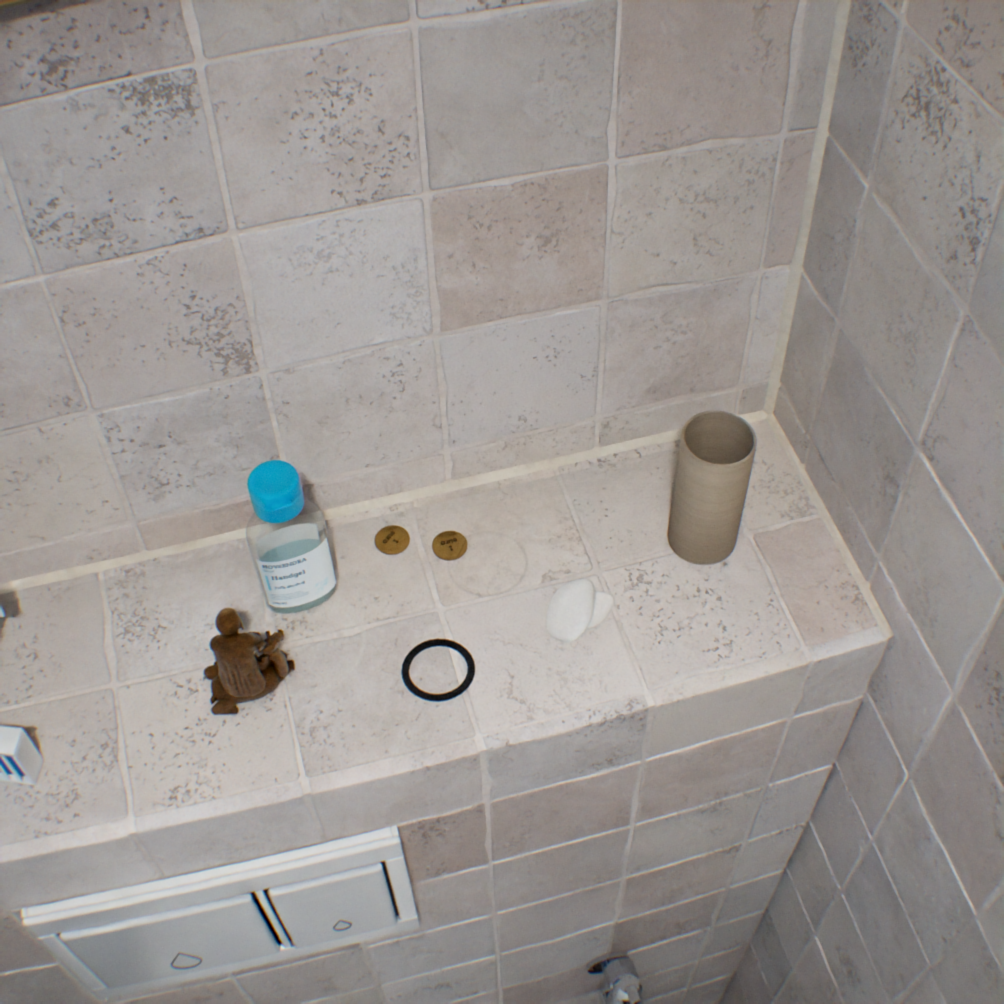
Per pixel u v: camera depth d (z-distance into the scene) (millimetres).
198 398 715
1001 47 502
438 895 868
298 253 657
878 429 716
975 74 527
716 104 656
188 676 746
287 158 608
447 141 629
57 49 524
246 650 696
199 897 736
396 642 761
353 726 724
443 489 836
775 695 768
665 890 999
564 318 750
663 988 1257
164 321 664
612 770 784
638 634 762
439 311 720
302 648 758
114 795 693
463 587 787
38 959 783
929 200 598
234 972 887
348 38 567
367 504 827
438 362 751
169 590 787
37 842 673
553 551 804
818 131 689
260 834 719
